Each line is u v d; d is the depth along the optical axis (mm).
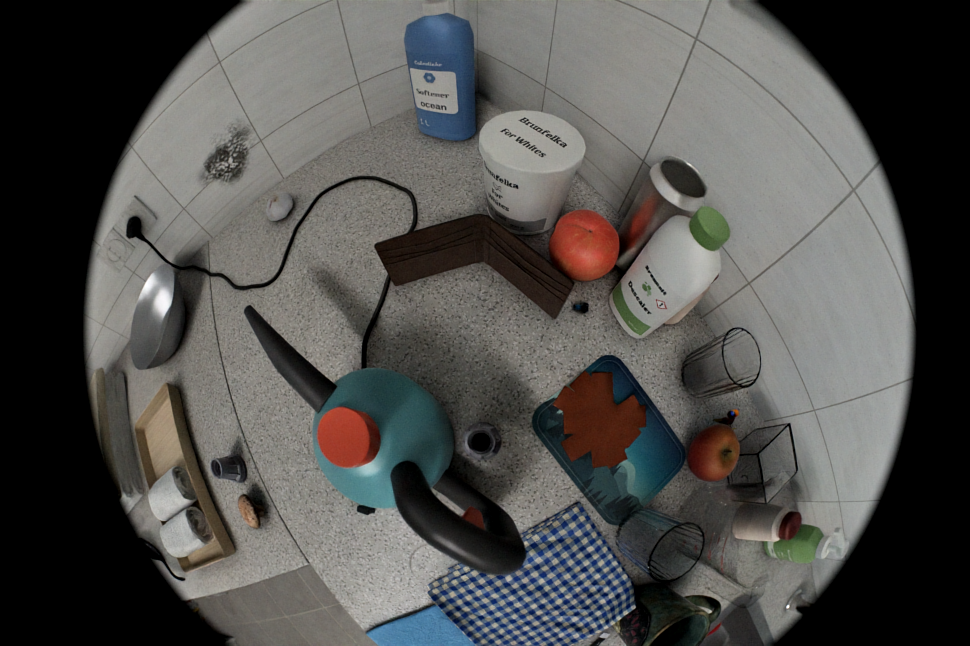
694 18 142
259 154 395
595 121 374
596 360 372
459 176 455
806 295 223
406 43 307
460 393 358
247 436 325
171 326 308
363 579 279
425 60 328
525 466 334
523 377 365
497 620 265
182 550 198
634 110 305
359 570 283
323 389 245
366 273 401
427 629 251
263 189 463
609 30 235
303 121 408
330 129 464
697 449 297
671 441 342
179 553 194
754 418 349
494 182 344
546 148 311
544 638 254
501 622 264
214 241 423
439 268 392
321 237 419
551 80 380
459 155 470
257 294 390
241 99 276
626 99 302
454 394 357
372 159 470
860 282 143
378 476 222
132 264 283
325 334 374
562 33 290
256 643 673
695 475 300
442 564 294
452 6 347
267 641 707
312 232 422
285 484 311
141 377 329
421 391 273
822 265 187
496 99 528
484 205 437
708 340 384
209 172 333
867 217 109
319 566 278
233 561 254
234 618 715
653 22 183
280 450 324
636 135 332
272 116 352
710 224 203
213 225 423
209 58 162
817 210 166
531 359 372
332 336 374
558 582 285
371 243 416
